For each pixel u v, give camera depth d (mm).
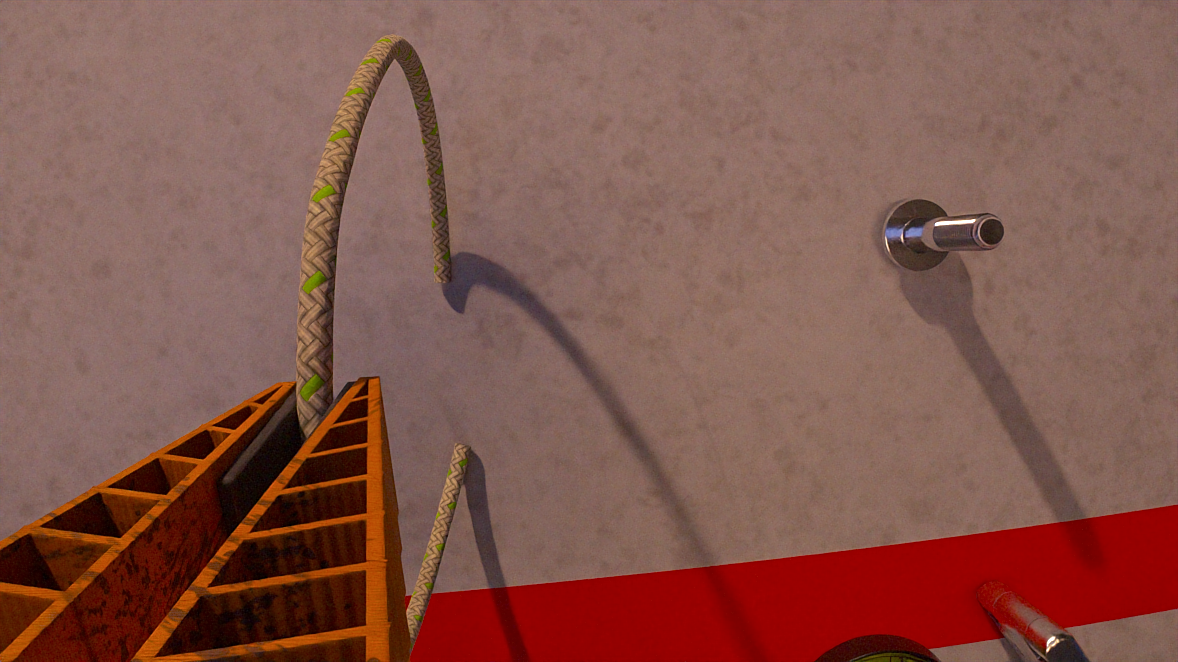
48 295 258
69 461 262
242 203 258
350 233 260
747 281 264
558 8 256
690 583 271
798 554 272
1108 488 273
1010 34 260
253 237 259
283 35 254
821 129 261
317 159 257
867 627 274
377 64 157
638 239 262
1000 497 272
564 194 261
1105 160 264
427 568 237
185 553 85
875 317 266
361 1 254
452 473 258
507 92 258
